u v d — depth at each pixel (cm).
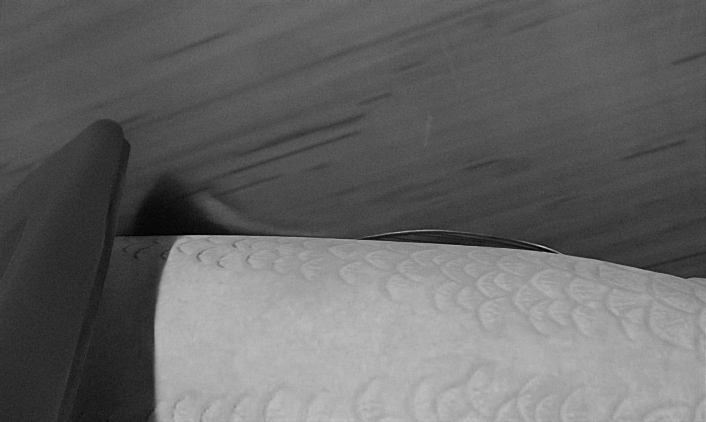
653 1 10.3
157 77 11.4
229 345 10.5
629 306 10.3
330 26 10.8
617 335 10.1
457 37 10.8
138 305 10.9
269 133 11.8
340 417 10.1
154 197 12.6
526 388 9.9
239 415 10.2
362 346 10.2
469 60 11.0
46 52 11.3
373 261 11.0
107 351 10.7
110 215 10.2
